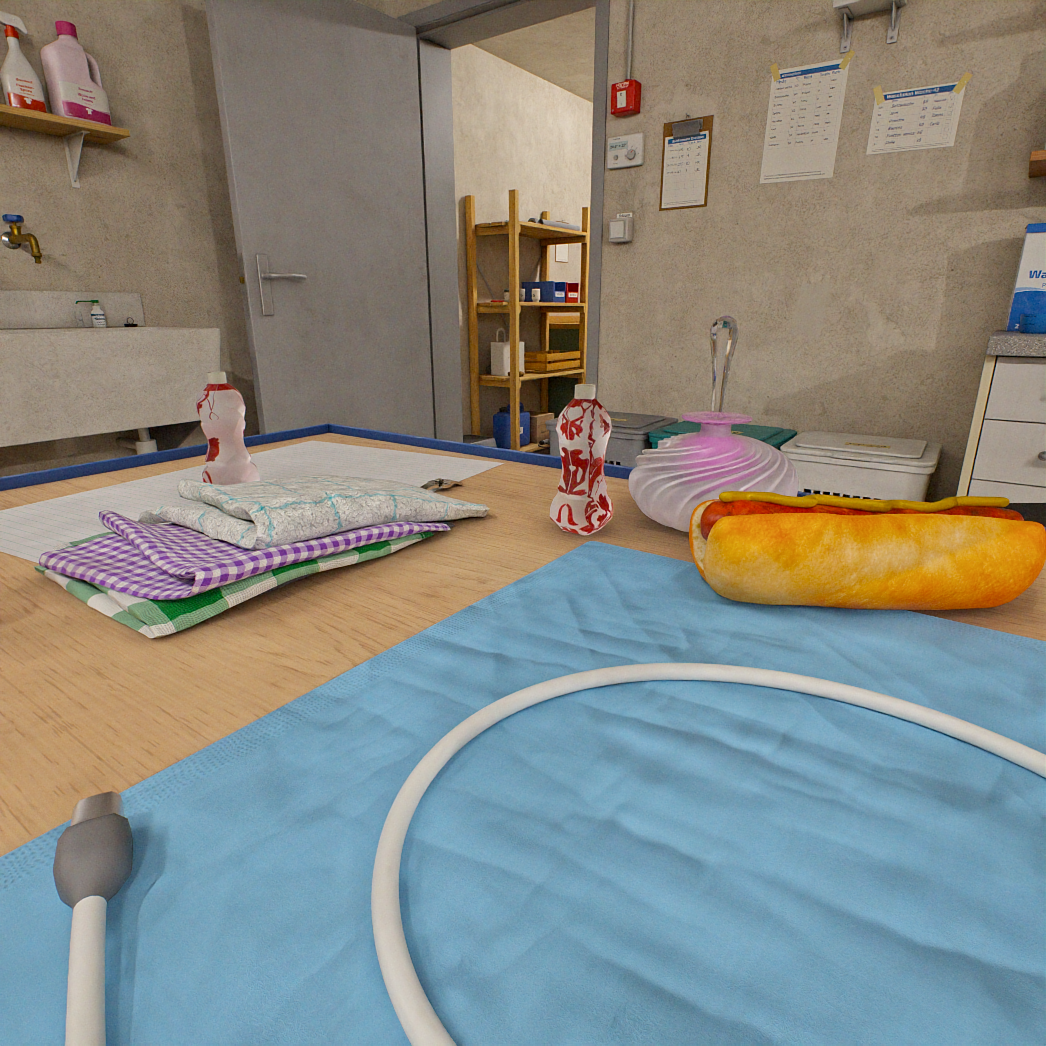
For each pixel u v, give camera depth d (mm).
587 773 195
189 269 2550
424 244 2816
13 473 2205
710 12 1981
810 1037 124
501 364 3927
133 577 310
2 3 1972
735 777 193
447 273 3035
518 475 552
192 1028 126
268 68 2157
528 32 3378
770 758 201
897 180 1817
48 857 165
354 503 364
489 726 215
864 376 1985
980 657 260
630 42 2120
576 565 354
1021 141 1650
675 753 204
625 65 2165
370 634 281
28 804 184
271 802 184
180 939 144
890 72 1767
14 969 137
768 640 273
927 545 276
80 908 139
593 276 2413
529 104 3998
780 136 1955
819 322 2020
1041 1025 126
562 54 3669
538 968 137
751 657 260
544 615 296
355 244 2545
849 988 133
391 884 150
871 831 173
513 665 255
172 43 2362
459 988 133
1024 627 286
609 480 535
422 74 2697
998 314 1762
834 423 2067
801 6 1845
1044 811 180
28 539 399
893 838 171
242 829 174
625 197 2276
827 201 1927
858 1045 123
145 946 142
